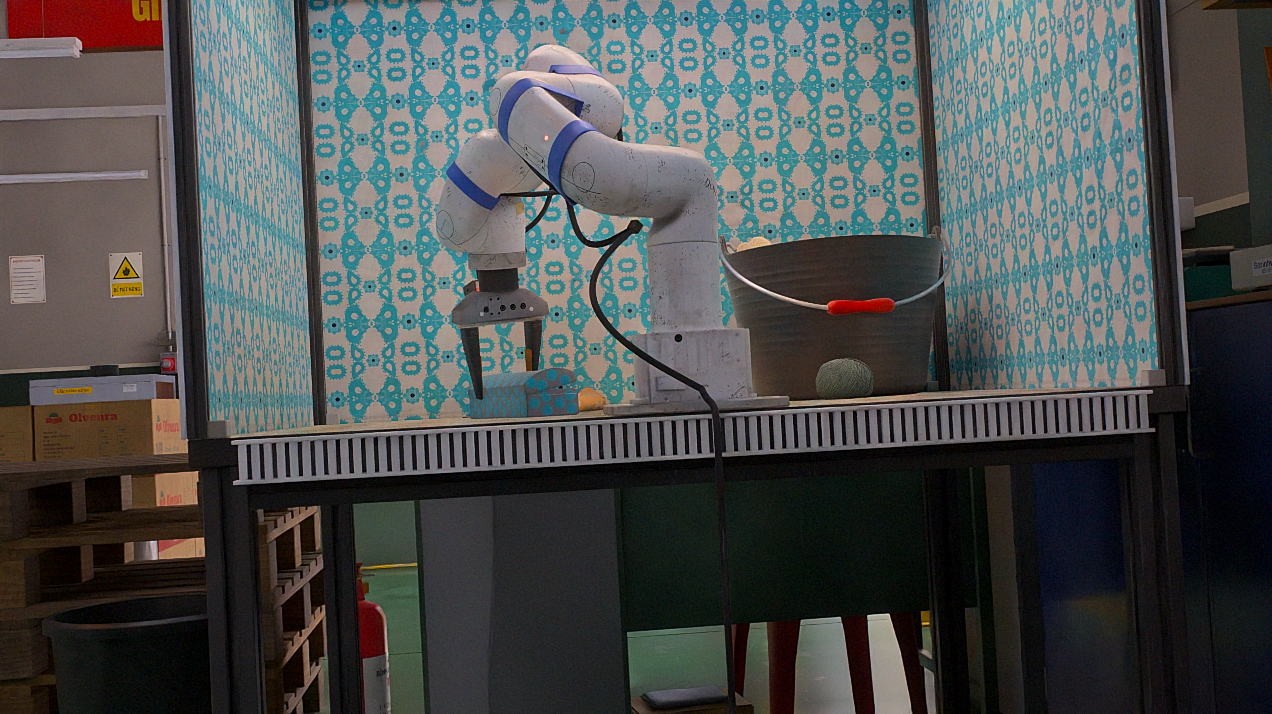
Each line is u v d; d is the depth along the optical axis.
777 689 2.946
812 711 3.413
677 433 1.430
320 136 2.290
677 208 1.540
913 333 2.035
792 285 2.005
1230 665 1.985
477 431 1.444
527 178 1.795
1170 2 3.382
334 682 2.208
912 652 3.018
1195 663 2.087
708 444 1.432
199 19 1.577
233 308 1.680
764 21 2.353
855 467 1.483
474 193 1.769
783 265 2.007
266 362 1.875
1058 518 2.576
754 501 2.828
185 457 3.312
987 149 2.094
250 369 1.764
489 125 2.312
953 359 2.314
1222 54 3.164
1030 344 1.957
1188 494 2.082
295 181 2.199
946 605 2.288
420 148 2.302
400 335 2.289
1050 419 1.460
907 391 2.045
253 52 1.897
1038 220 1.903
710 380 1.492
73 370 8.806
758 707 3.488
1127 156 1.615
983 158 2.114
